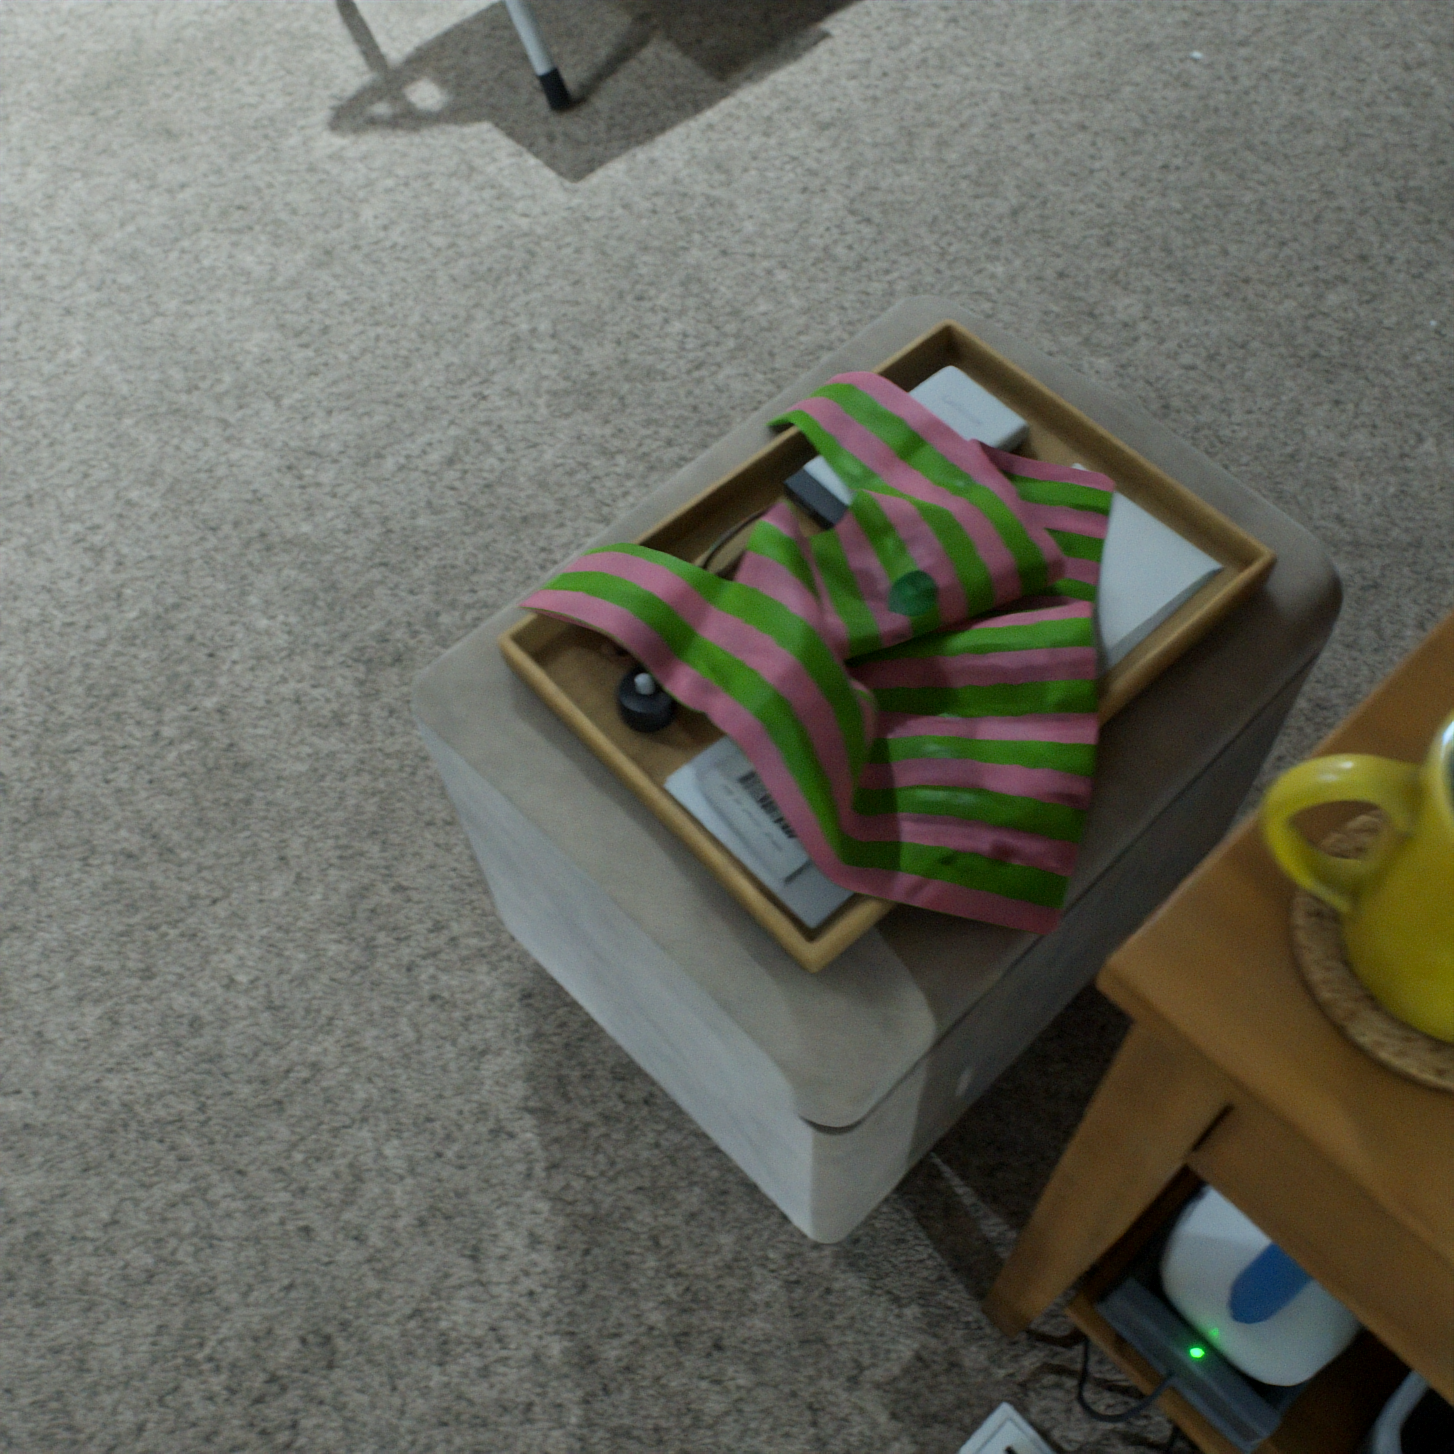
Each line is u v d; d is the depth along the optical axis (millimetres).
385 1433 1005
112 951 1192
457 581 1363
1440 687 544
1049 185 1594
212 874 1223
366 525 1400
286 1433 1008
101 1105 1129
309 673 1319
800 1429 995
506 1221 1072
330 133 1688
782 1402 1004
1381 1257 519
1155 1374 856
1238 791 1042
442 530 1393
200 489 1431
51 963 1189
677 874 785
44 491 1439
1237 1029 483
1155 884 1030
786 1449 990
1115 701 805
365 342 1520
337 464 1440
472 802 911
